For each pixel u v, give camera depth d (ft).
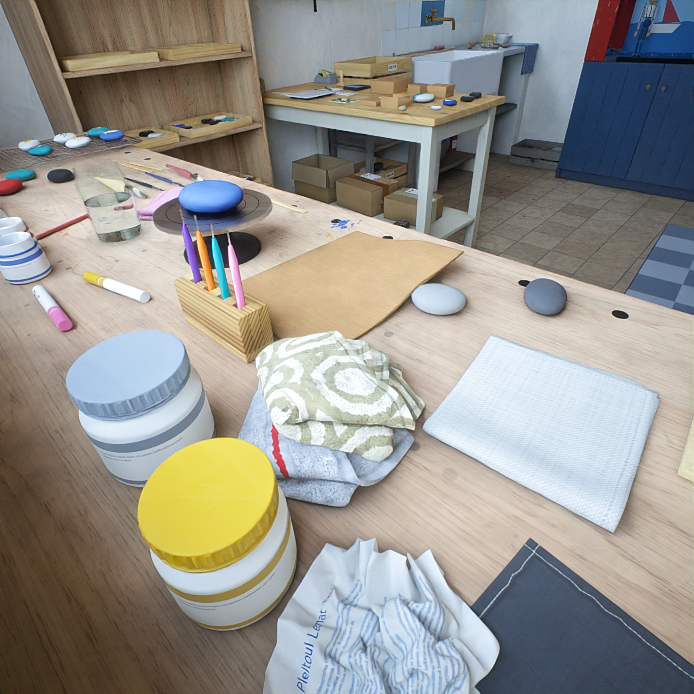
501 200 10.491
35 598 0.973
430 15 10.778
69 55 5.956
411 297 1.835
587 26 10.977
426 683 0.783
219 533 0.752
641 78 9.436
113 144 4.441
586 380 1.427
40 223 2.782
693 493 1.110
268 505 0.792
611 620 0.891
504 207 10.129
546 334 1.657
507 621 0.897
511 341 1.632
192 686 0.834
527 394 1.387
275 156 9.122
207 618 0.853
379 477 1.130
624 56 10.405
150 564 1.023
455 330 1.700
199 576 0.776
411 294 1.835
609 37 9.477
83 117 6.351
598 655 0.845
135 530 1.092
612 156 10.469
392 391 1.178
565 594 0.933
